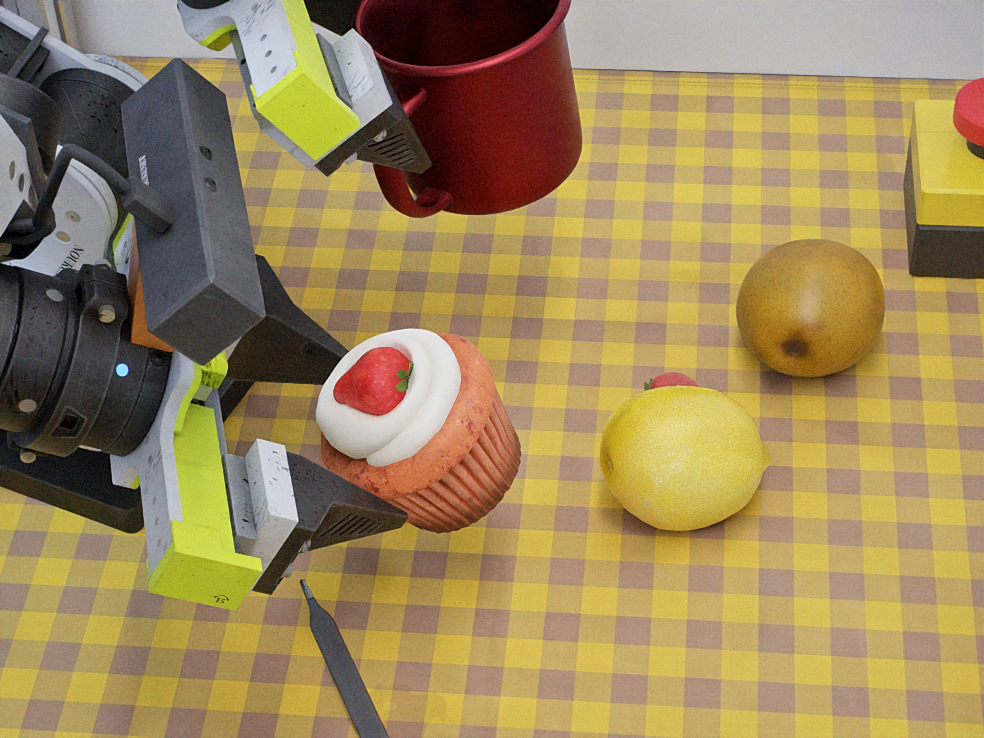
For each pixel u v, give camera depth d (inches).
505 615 32.83
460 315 37.76
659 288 38.08
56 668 32.42
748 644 32.25
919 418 35.52
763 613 32.67
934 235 37.24
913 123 38.39
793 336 34.61
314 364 31.91
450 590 33.23
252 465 28.47
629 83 42.47
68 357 27.79
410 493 30.01
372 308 37.98
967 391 35.93
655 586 33.13
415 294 38.21
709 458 32.36
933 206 36.76
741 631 32.43
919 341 36.84
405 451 29.76
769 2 41.23
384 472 29.99
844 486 34.49
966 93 36.83
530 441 35.48
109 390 28.12
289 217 39.89
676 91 42.22
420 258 38.91
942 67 41.94
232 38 29.85
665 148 40.94
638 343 37.07
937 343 36.79
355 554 33.84
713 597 32.93
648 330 37.30
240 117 42.16
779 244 38.81
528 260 38.75
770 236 38.98
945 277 38.00
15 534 34.42
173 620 33.01
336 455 30.68
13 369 27.47
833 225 39.13
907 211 38.79
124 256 31.57
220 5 29.64
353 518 29.45
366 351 30.61
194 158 27.00
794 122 41.37
